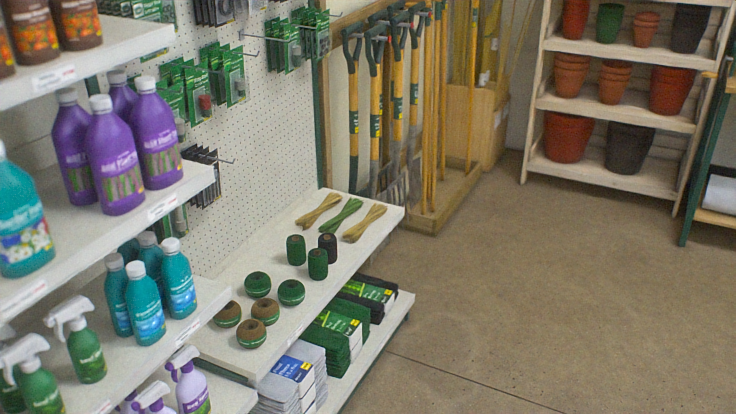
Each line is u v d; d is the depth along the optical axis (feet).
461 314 9.200
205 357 5.978
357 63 8.091
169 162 4.361
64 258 3.705
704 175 9.926
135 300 4.440
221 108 6.384
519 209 11.702
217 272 6.977
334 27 7.794
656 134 12.250
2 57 3.284
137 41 3.991
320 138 8.304
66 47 3.718
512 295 9.563
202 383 5.287
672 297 9.494
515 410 7.684
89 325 4.876
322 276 6.843
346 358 7.456
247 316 6.401
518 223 11.291
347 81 8.842
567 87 11.530
